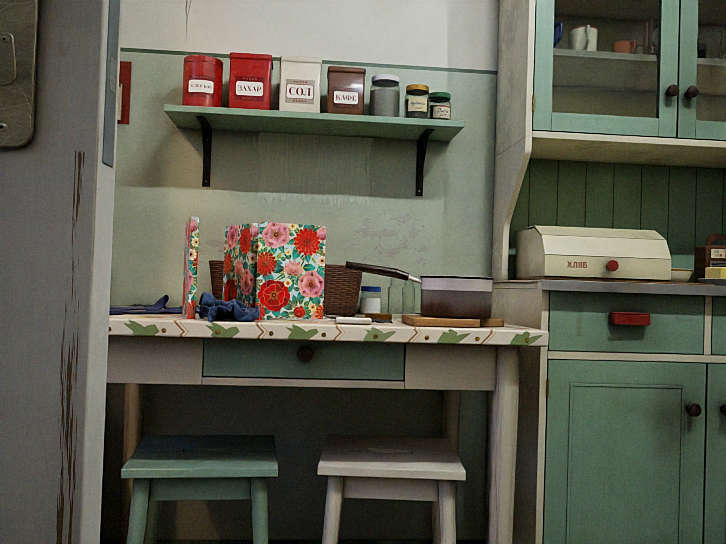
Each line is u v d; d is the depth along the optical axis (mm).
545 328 1625
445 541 1468
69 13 466
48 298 461
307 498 2025
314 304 1512
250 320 1377
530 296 1709
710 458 1656
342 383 1418
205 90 1871
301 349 1383
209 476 1416
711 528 1652
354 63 2063
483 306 1454
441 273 2074
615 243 1793
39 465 459
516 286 1825
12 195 461
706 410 1659
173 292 2002
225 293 1613
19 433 458
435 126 1888
